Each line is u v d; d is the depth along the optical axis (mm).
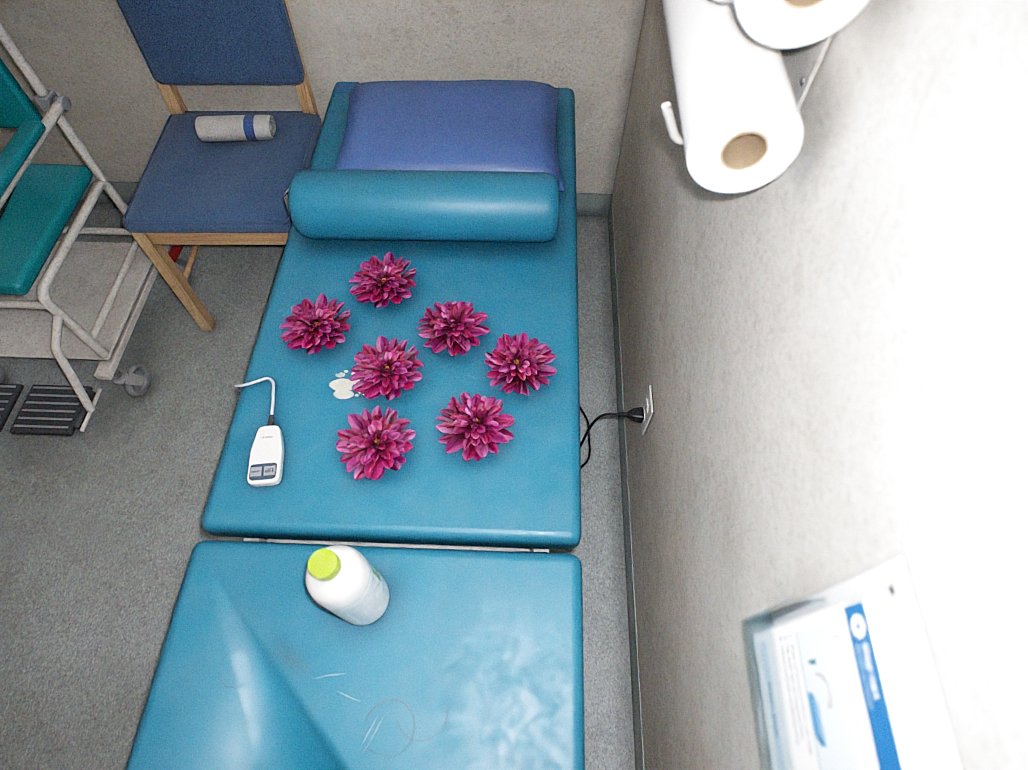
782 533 631
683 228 1094
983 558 353
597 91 1795
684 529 1021
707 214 944
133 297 1773
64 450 1753
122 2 1518
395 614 978
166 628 1511
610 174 2059
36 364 1900
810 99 598
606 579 1570
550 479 1094
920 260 420
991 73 359
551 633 964
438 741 890
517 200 1258
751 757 695
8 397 1670
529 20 1622
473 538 1049
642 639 1347
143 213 1563
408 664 941
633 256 1635
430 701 916
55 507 1667
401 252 1365
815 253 577
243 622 972
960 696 368
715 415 871
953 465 381
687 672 975
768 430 677
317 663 942
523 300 1297
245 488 1085
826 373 548
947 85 397
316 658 946
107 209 2238
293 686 926
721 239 869
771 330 677
